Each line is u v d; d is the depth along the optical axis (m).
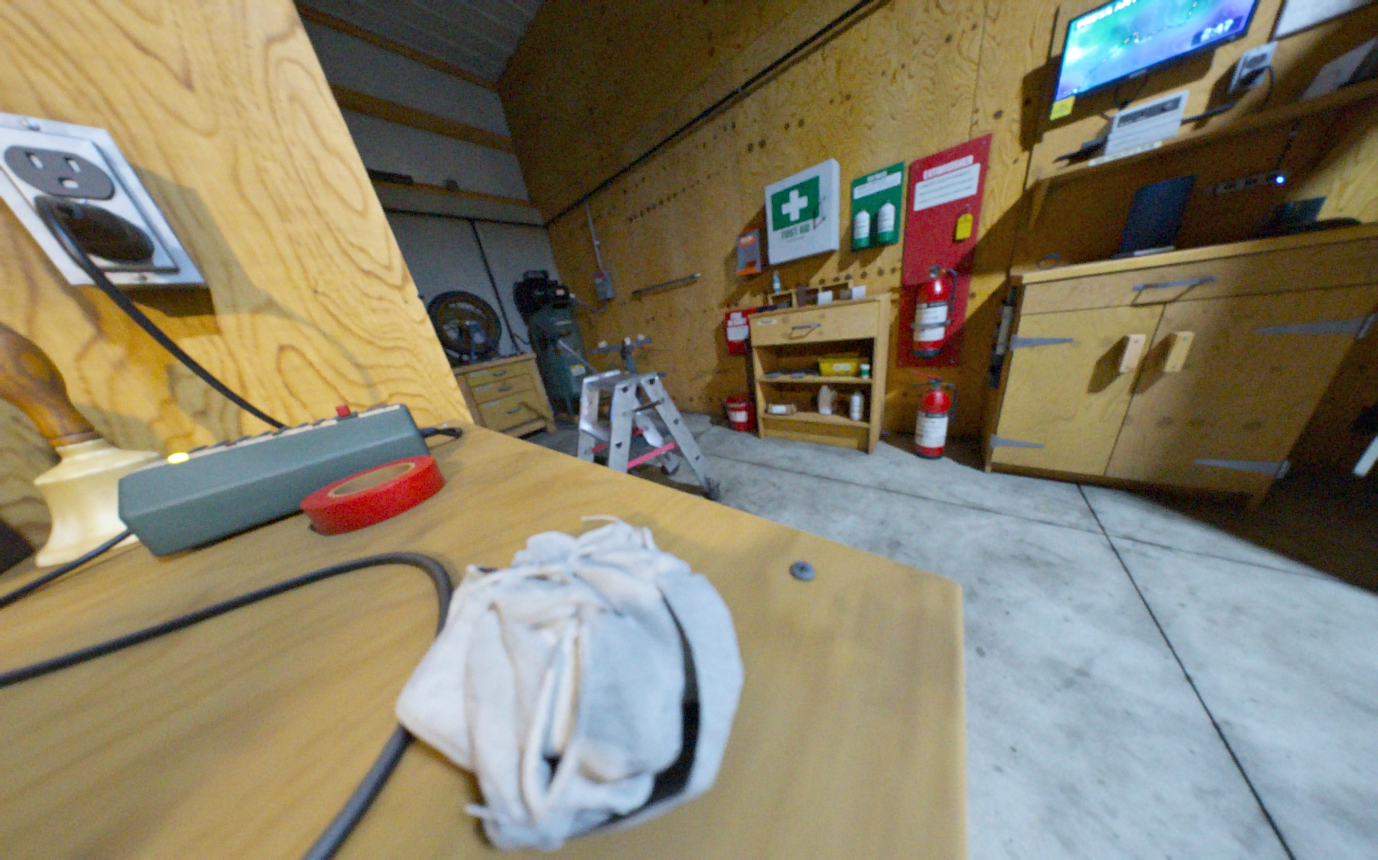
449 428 0.362
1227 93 1.023
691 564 0.110
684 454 1.533
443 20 2.578
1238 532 1.019
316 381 0.335
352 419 0.231
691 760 0.061
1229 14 0.961
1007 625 0.870
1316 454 1.172
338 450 0.212
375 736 0.075
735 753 0.062
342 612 0.116
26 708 0.098
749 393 2.681
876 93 1.553
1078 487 1.336
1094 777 0.597
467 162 3.153
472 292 3.147
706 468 1.644
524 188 3.580
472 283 3.139
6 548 0.203
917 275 1.697
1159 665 0.737
